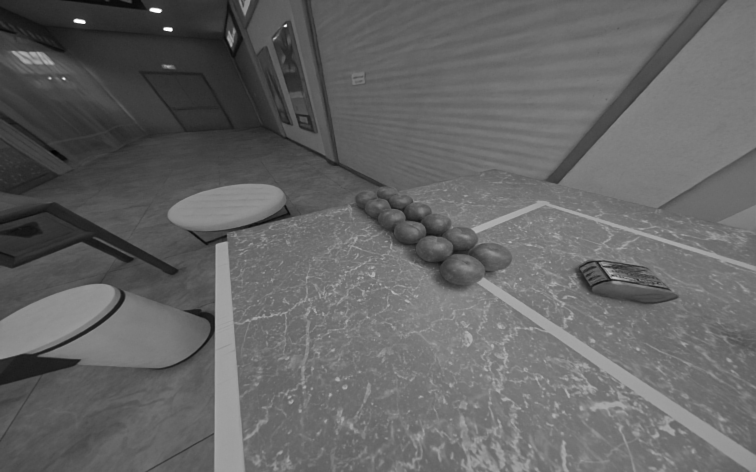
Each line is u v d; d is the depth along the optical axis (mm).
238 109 8702
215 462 212
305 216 650
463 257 380
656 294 336
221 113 8510
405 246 510
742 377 264
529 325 329
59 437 752
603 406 242
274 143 5798
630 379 264
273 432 229
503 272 428
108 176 3453
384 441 221
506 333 319
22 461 703
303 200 2481
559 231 552
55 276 1460
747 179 681
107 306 662
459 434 225
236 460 213
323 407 246
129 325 717
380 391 259
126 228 2003
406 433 226
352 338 317
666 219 594
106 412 811
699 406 241
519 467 204
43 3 4299
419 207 557
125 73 6674
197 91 7719
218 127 8798
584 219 602
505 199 728
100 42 6064
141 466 688
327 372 278
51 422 788
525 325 329
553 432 224
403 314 350
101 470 682
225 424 237
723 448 212
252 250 508
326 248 509
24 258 871
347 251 497
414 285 403
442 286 400
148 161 4289
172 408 817
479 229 568
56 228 930
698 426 226
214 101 8142
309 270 444
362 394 257
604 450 212
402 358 291
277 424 234
